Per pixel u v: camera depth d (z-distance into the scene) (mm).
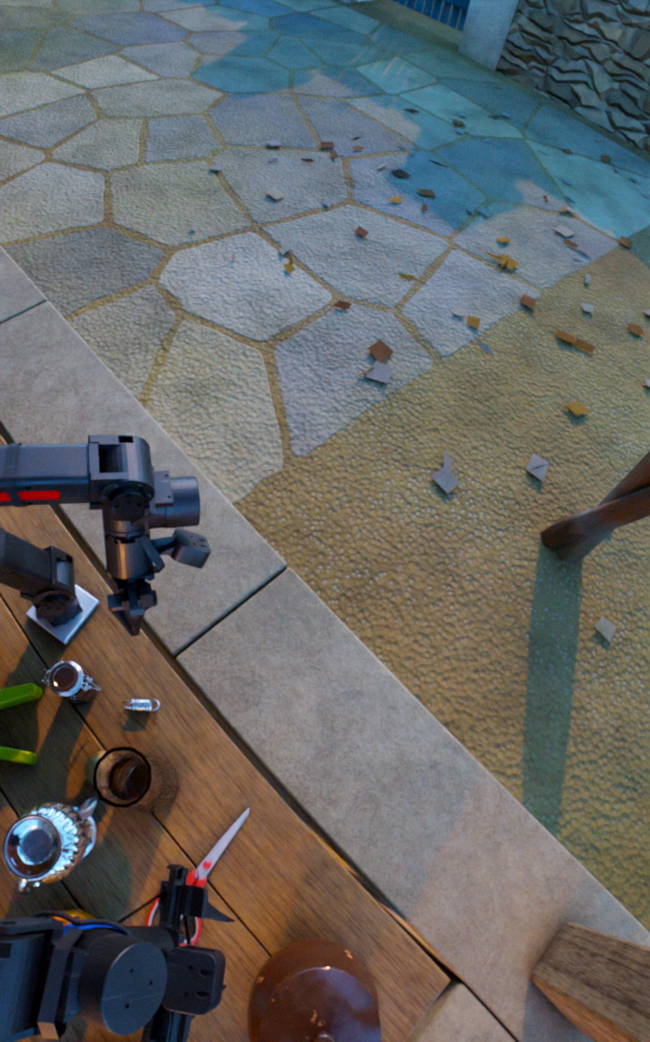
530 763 1594
